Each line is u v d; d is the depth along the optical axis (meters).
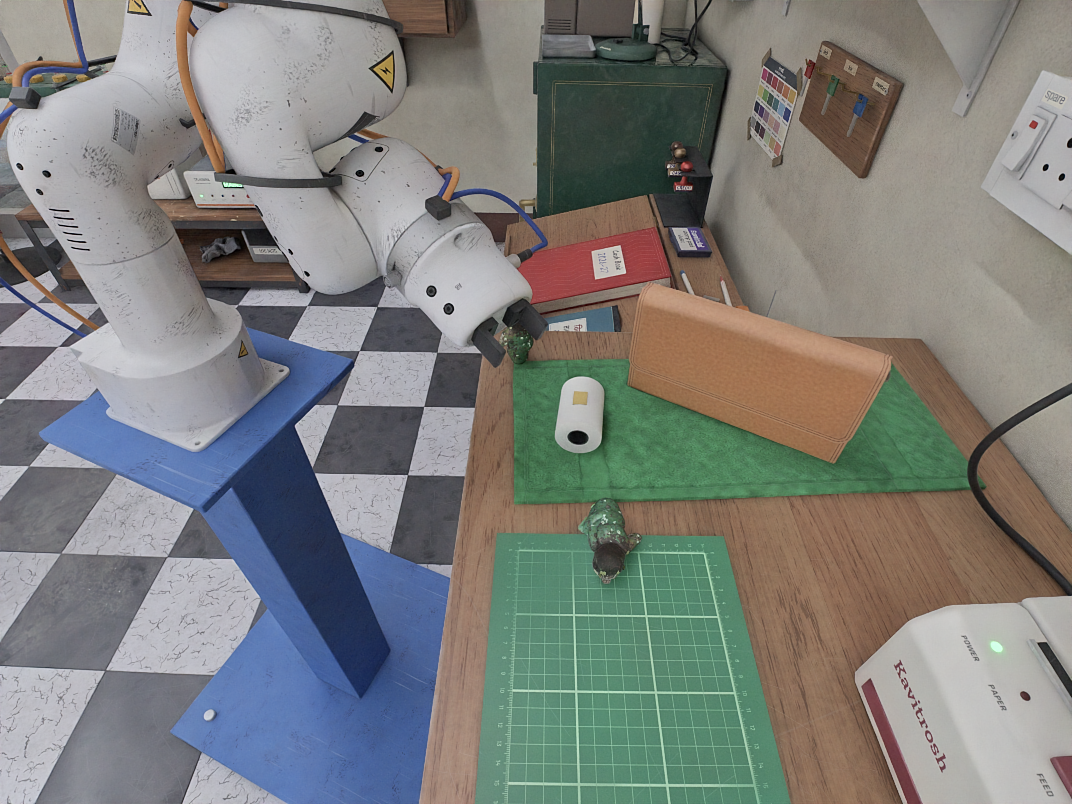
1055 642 0.271
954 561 0.418
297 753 0.945
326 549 0.774
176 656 1.071
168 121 0.440
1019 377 0.499
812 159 0.904
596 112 1.373
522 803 0.302
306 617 0.787
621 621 0.379
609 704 0.340
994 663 0.265
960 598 0.396
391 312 1.934
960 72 0.546
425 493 1.370
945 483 0.468
